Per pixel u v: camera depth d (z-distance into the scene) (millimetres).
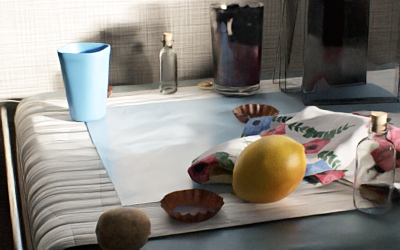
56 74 1277
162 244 707
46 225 751
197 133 989
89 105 1024
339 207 773
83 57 995
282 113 1070
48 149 939
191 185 828
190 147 941
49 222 753
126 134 991
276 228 736
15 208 842
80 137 984
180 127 1016
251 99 1135
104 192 815
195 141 960
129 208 677
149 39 1304
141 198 797
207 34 1330
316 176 830
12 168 958
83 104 1023
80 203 786
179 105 1109
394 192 774
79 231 724
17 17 1231
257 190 751
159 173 862
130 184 833
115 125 1027
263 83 1225
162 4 1291
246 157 756
